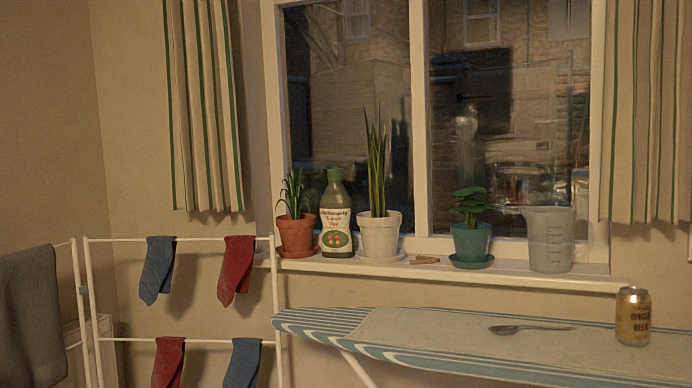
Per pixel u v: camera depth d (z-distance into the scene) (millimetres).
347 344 1239
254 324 1769
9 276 1432
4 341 1409
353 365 1351
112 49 1837
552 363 1081
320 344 1685
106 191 1932
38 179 1688
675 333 1206
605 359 1087
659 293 1307
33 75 1669
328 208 1605
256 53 1709
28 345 1495
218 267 1793
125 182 1895
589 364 1068
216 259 1792
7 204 1598
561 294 1393
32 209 1671
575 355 1111
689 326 1292
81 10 1826
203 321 1848
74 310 1814
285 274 1699
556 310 1403
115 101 1863
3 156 1585
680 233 1273
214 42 1569
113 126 1881
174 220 1836
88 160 1859
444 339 1219
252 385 1637
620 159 1186
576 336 1207
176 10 1567
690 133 1162
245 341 1604
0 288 1402
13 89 1611
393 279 1563
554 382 1031
